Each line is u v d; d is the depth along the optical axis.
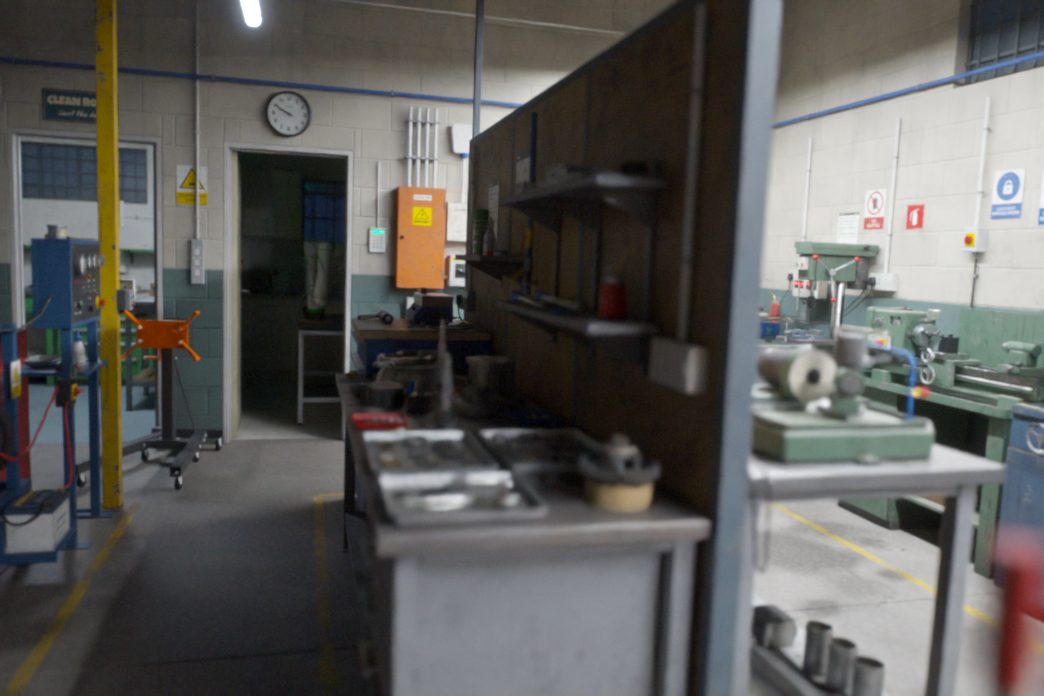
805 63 5.915
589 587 1.810
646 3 6.016
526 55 5.832
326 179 8.545
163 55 5.232
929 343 4.286
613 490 1.811
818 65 5.767
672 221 1.983
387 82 5.607
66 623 2.876
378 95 5.602
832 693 2.258
